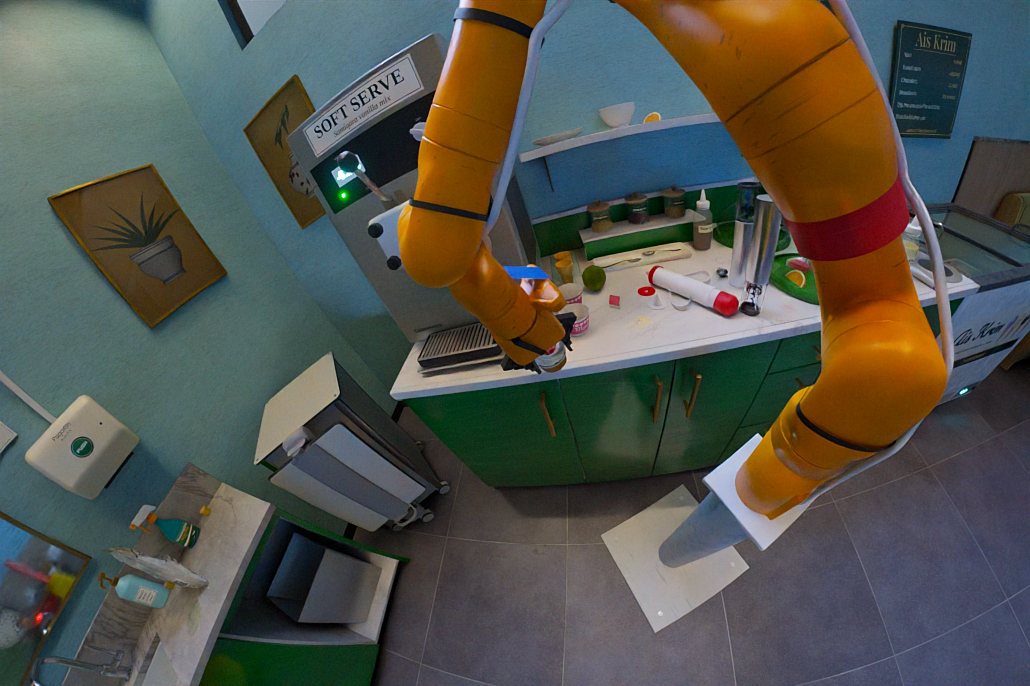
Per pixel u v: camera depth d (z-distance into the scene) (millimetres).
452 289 306
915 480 446
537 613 803
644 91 619
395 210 494
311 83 654
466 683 644
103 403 419
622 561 846
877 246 87
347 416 883
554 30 535
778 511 235
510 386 671
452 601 918
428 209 190
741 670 412
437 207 190
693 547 479
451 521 1226
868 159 63
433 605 919
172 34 389
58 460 235
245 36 509
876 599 319
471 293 289
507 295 311
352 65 624
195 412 721
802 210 112
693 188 778
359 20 517
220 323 869
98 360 419
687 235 790
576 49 567
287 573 776
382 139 441
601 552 911
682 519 871
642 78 592
